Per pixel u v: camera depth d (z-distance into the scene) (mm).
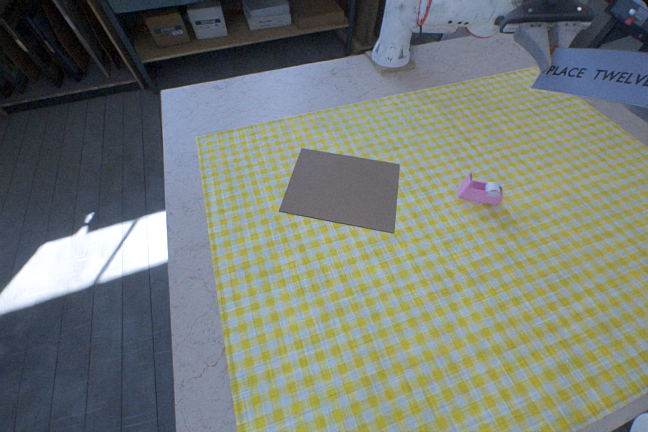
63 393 1102
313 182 717
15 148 1845
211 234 638
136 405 1080
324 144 797
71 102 2116
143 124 1979
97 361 1162
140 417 1060
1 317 1259
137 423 1050
